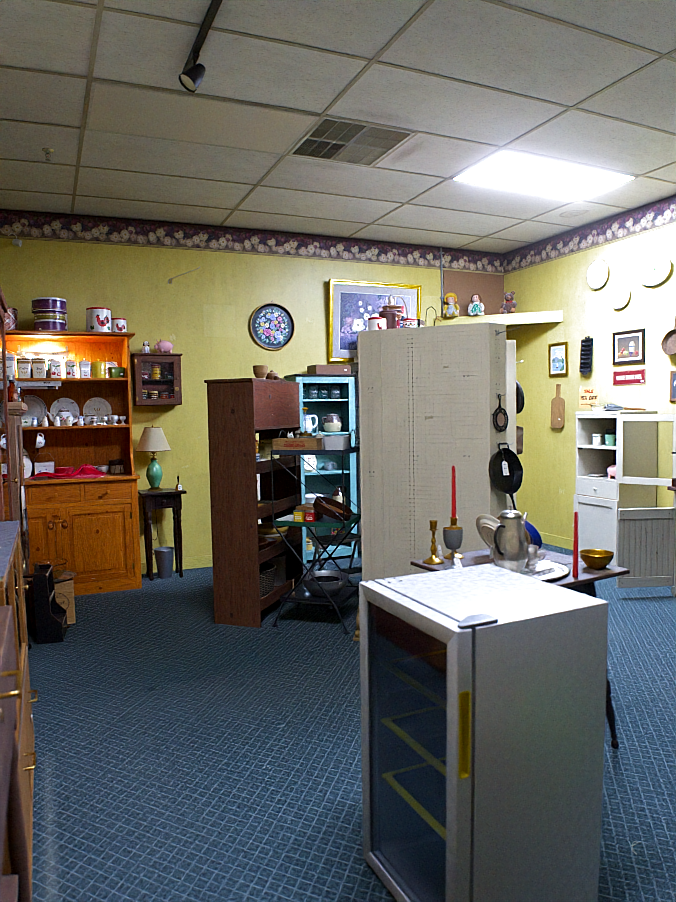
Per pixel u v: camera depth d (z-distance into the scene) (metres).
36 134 3.682
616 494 5.085
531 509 6.657
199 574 5.498
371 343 3.968
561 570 2.463
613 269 5.540
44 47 2.785
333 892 1.777
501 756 1.486
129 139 3.815
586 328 5.862
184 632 4.025
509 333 6.852
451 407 3.872
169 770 2.433
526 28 2.734
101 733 2.726
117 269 5.347
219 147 3.983
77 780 2.360
